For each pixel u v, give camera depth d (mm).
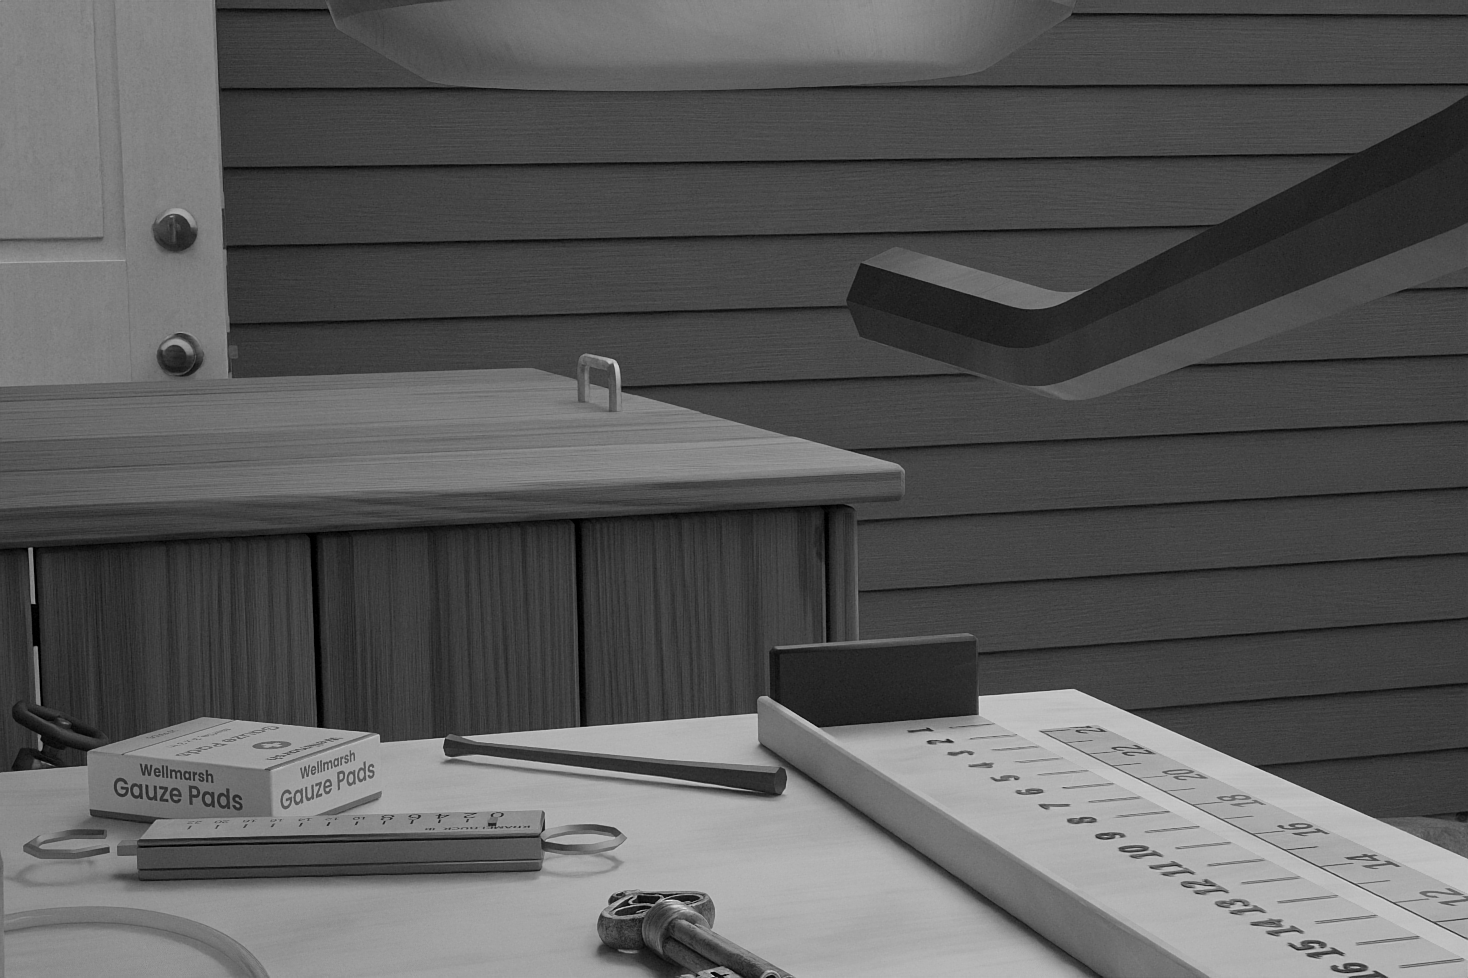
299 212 3652
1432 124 359
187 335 3362
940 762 1052
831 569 1471
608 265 3794
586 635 1428
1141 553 4096
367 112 3668
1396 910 846
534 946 823
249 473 1469
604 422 1797
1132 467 4078
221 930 849
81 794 1058
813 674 1127
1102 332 470
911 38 757
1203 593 4139
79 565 1341
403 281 3707
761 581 1453
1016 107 3958
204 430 1787
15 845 972
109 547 1346
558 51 749
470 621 1406
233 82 3604
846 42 747
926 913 853
